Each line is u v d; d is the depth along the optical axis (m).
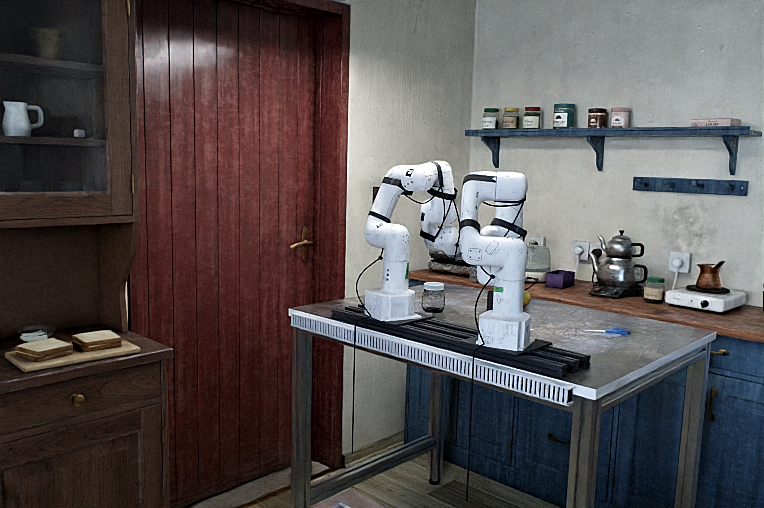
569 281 2.993
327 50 2.909
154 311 2.539
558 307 2.474
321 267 3.055
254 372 2.914
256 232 2.836
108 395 1.842
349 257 3.027
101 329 2.133
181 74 2.506
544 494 2.878
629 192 3.014
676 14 2.814
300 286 3.046
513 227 1.907
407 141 3.216
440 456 2.992
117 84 1.907
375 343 2.018
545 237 3.314
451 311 2.358
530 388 1.664
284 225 2.939
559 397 1.607
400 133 3.174
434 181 2.117
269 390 2.986
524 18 3.299
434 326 2.012
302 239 3.014
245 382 2.885
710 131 2.600
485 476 3.085
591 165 3.126
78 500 1.818
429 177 2.082
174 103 2.500
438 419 2.947
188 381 2.681
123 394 1.874
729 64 2.692
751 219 2.686
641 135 2.796
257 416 2.954
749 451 2.303
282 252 2.948
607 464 2.661
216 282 2.722
